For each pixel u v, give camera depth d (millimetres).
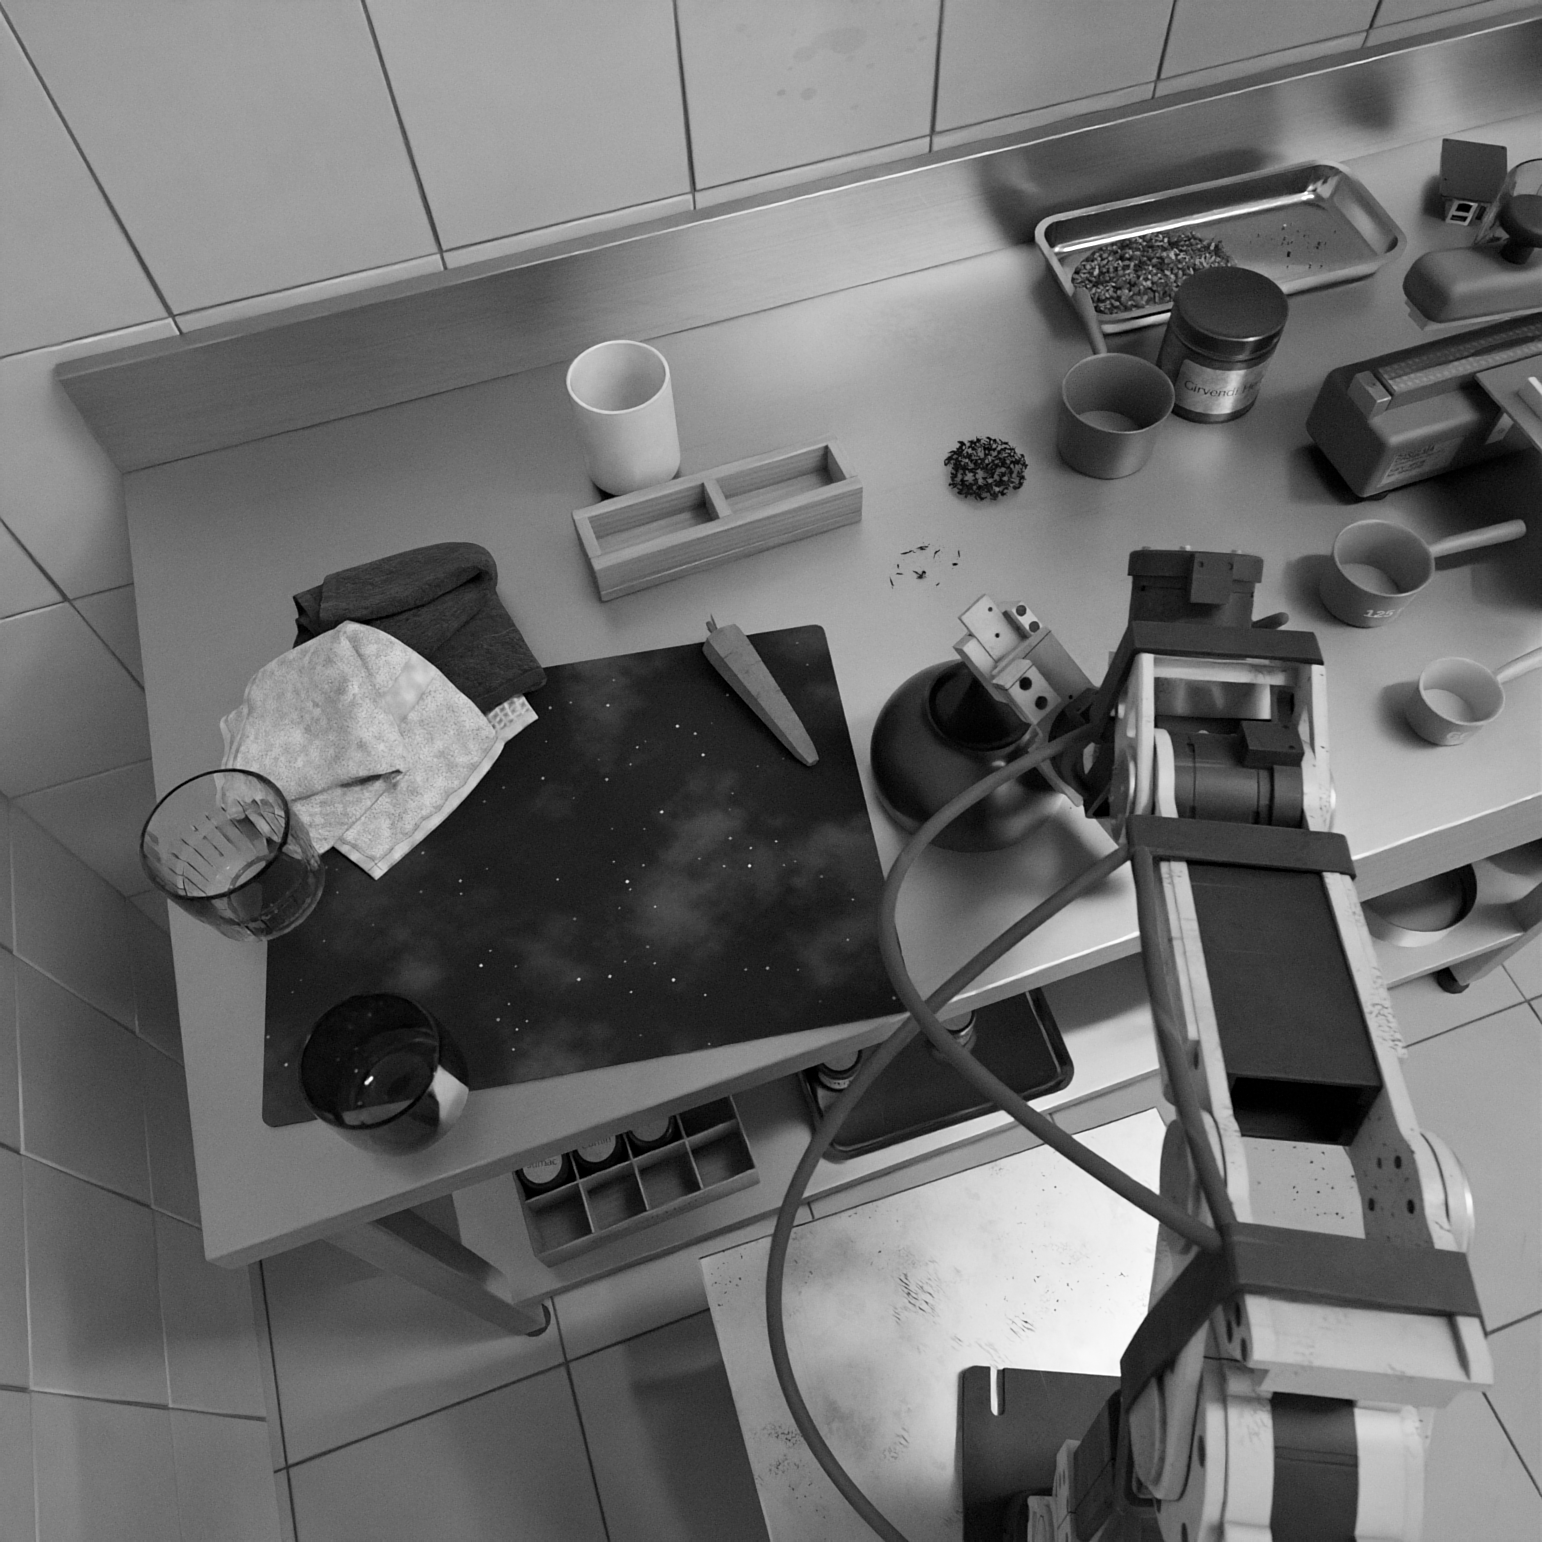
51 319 902
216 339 937
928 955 787
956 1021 1402
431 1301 1528
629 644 912
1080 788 625
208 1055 763
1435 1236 365
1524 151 1174
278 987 782
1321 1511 371
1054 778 709
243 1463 1368
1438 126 1176
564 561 952
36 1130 1161
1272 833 484
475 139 898
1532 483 971
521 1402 1471
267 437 1023
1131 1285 777
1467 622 906
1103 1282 778
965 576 937
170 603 939
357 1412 1469
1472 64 1127
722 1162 1387
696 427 1019
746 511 921
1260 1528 371
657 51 890
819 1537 713
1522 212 809
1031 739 785
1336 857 478
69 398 936
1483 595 918
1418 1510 370
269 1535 1375
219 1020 775
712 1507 1413
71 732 1259
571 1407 1467
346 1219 727
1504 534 891
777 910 801
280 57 810
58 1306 1106
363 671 812
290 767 824
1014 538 954
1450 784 840
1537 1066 1645
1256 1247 350
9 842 1287
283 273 932
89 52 771
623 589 927
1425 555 885
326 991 780
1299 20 1050
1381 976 438
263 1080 752
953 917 799
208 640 921
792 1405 506
